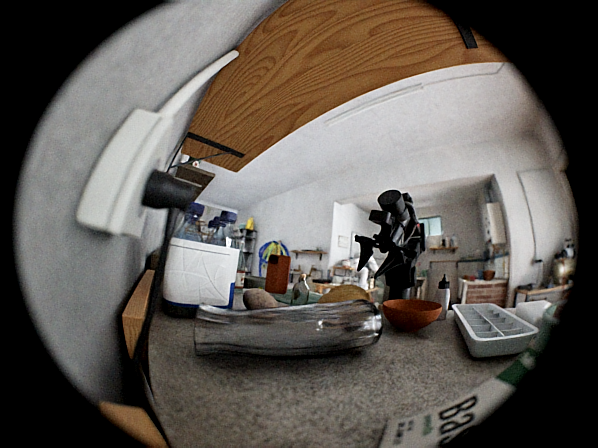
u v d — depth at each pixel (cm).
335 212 293.5
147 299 17.3
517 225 79.0
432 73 67.5
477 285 111.7
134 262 22.7
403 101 117.4
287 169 304.1
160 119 6.7
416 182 190.9
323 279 246.3
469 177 134.8
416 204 291.0
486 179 122.4
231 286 27.1
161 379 6.3
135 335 9.9
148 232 38.1
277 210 417.1
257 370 12.1
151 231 45.6
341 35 10.0
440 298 26.4
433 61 9.1
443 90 80.4
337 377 11.5
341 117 160.6
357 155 235.3
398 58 11.5
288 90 22.6
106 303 7.9
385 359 14.2
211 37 5.6
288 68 17.6
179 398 5.1
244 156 45.8
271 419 5.4
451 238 241.6
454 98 82.2
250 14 5.2
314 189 339.2
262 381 10.3
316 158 260.1
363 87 19.6
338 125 179.4
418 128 148.3
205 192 449.9
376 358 14.8
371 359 14.7
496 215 110.8
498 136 88.3
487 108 65.4
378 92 116.2
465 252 213.9
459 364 8.1
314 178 328.9
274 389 9.3
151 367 7.2
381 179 233.2
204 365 10.8
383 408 5.8
